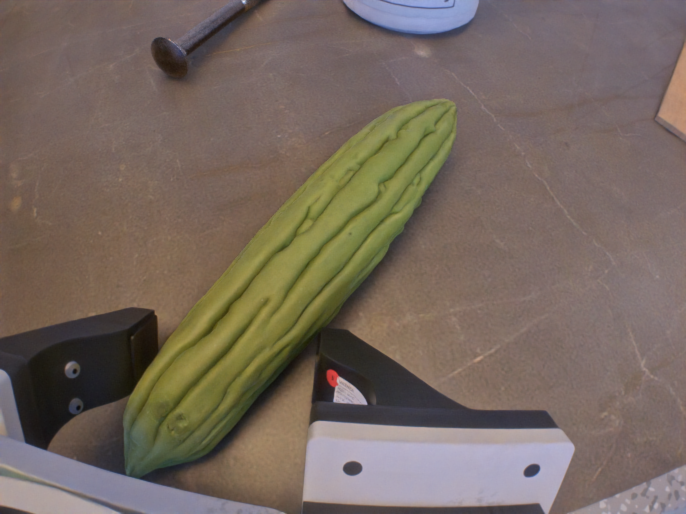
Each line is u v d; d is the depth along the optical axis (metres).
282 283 0.121
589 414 0.139
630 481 0.127
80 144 0.193
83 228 0.171
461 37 0.237
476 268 0.166
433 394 0.095
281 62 0.221
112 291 0.158
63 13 0.255
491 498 0.063
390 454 0.061
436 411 0.069
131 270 0.162
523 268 0.166
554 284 0.163
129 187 0.181
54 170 0.186
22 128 0.200
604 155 0.197
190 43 0.208
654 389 0.143
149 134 0.196
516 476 0.062
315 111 0.203
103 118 0.201
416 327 0.154
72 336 0.103
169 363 0.115
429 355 0.149
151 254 0.166
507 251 0.170
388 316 0.156
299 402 0.141
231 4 0.227
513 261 0.168
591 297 0.161
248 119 0.200
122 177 0.183
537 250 0.170
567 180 0.188
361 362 0.110
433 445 0.060
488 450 0.061
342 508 0.062
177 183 0.182
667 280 0.165
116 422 0.135
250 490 0.127
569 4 0.269
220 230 0.171
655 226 0.178
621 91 0.223
